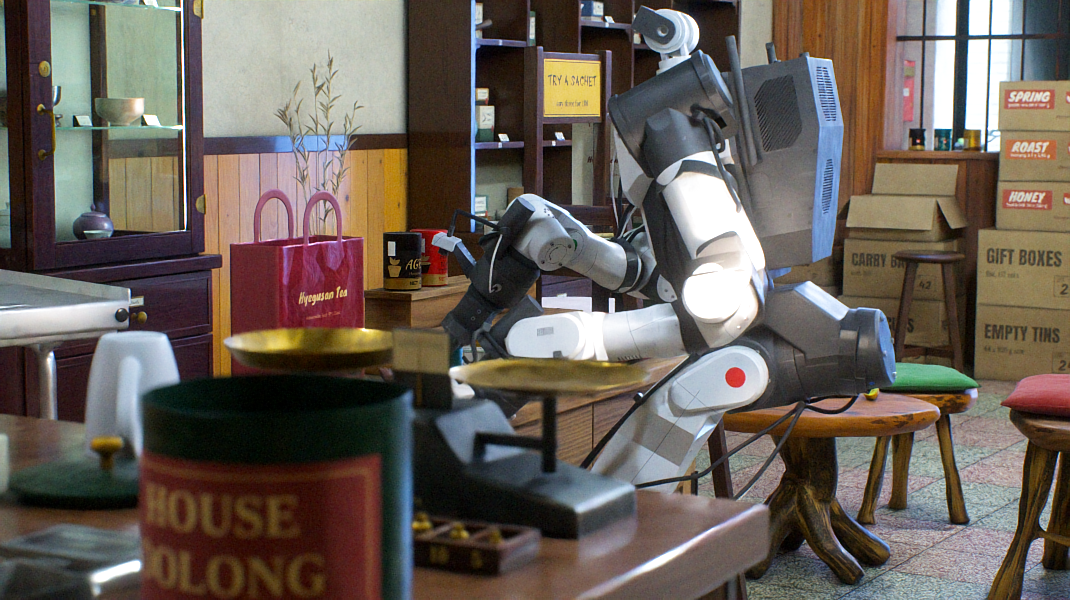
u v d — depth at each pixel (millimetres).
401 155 6017
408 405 973
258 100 5350
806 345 2606
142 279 4356
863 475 5952
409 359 1384
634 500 1360
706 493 5661
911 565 4799
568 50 6579
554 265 2740
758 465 6103
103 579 1079
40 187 4077
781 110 2551
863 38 8634
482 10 6287
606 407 3225
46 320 2584
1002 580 4330
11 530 1304
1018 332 7943
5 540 1275
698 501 1410
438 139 5983
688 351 2412
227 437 912
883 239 8273
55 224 4127
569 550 1253
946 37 8581
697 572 1288
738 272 2354
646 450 2713
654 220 2626
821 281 8476
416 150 6027
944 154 8479
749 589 4550
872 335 2588
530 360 1409
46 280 2881
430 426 1338
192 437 919
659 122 2434
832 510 4736
